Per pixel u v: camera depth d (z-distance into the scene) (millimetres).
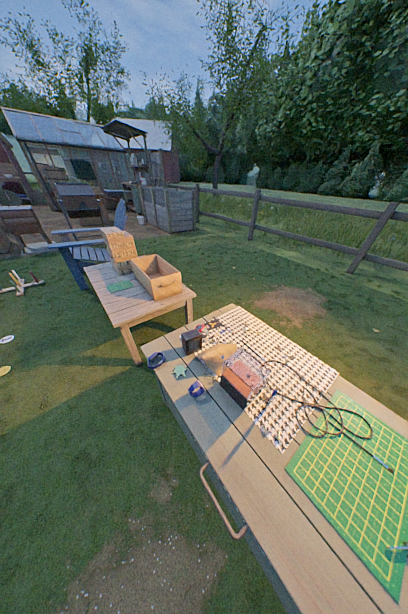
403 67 14186
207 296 2149
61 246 1729
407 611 305
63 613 574
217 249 3583
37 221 2856
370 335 1716
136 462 884
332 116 19332
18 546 673
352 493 417
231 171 44455
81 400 1111
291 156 26343
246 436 503
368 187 19024
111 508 759
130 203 6954
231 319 918
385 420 554
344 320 1888
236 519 634
